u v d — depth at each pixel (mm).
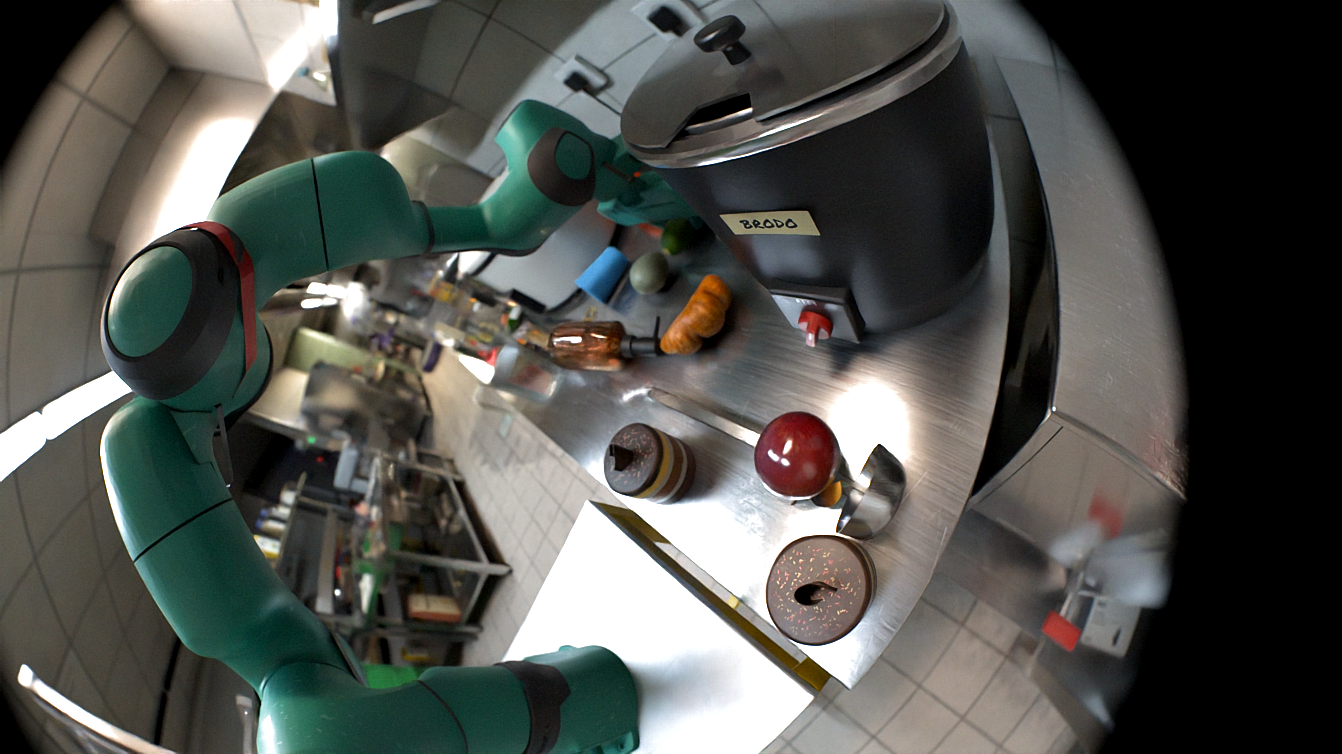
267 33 294
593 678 345
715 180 186
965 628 430
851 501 246
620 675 357
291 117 808
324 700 168
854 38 65
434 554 2845
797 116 108
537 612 534
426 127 858
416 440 5324
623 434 413
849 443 267
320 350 5466
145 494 118
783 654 270
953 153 76
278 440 6318
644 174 386
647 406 500
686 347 426
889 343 248
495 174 1105
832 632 177
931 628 517
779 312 362
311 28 331
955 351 188
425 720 212
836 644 217
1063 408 58
